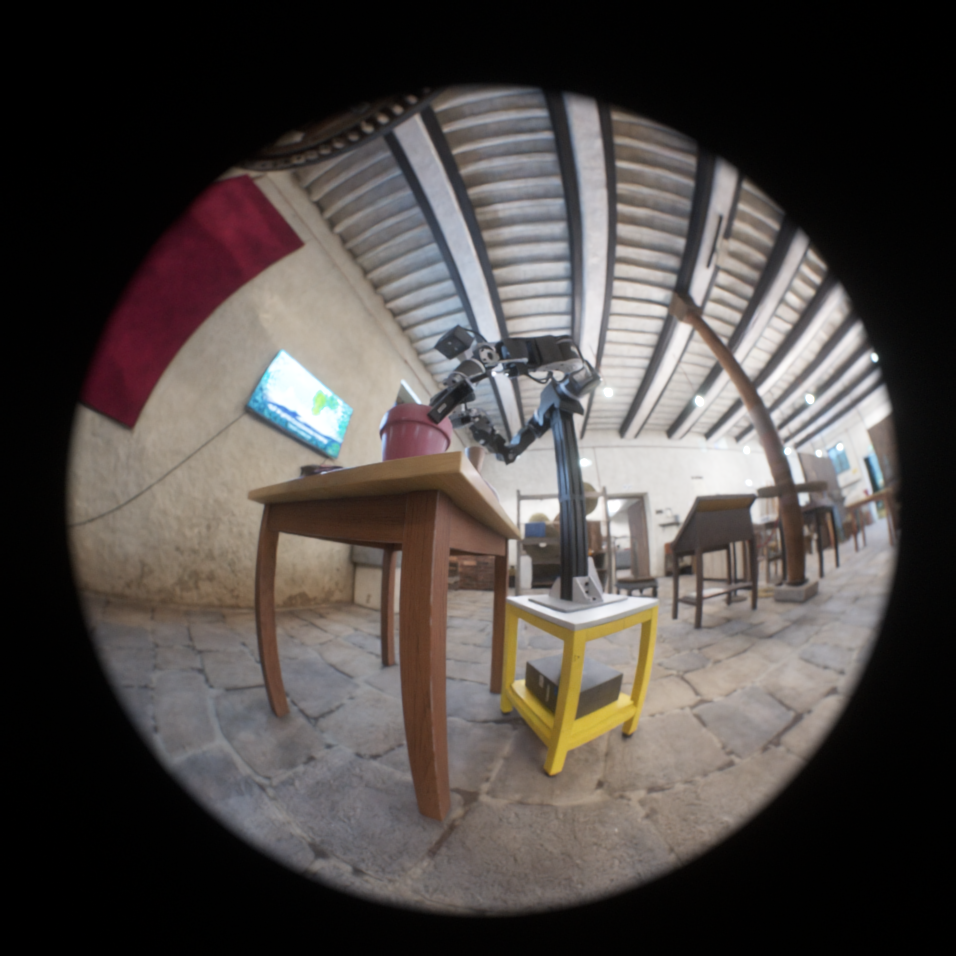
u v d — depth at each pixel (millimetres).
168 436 356
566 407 662
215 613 581
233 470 881
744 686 231
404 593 266
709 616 1031
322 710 386
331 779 144
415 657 237
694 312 1267
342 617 1436
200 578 563
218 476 765
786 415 2085
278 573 1204
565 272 1806
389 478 261
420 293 2172
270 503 439
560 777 232
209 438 666
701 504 1120
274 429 1200
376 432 2505
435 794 146
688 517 1209
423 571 268
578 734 304
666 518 4384
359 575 2025
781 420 2362
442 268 1865
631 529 5809
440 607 276
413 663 235
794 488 599
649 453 4918
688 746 166
